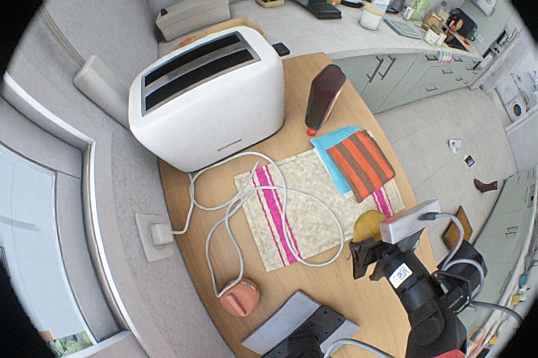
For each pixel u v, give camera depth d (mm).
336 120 405
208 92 204
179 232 322
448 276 117
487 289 407
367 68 711
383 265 204
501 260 463
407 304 143
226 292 261
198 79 238
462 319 405
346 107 416
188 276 311
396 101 1256
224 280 312
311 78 442
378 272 212
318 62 461
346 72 702
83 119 152
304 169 369
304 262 315
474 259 98
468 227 996
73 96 128
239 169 374
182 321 207
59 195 114
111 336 81
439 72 939
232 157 376
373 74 710
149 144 223
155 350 109
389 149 386
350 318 282
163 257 254
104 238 148
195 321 238
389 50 552
